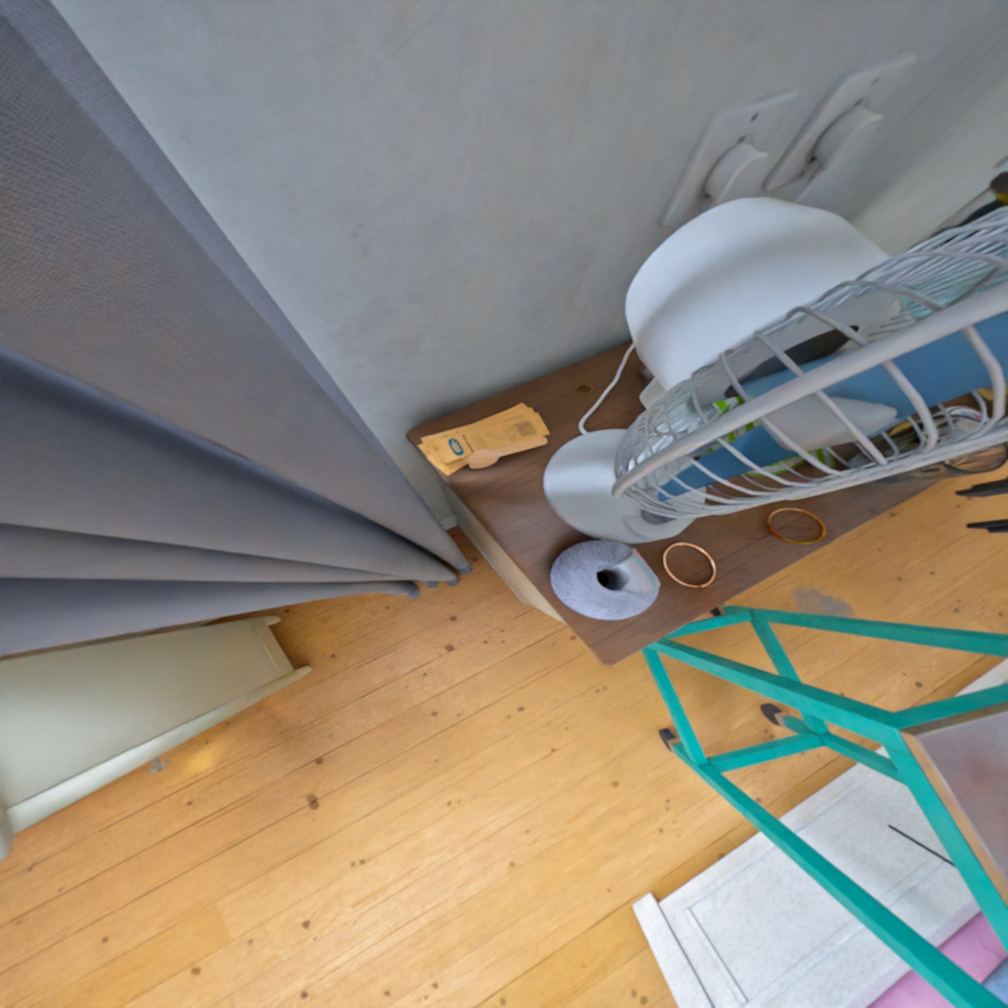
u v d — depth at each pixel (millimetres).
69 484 103
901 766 365
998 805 324
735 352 143
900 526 1272
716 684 1097
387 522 329
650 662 928
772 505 406
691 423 244
